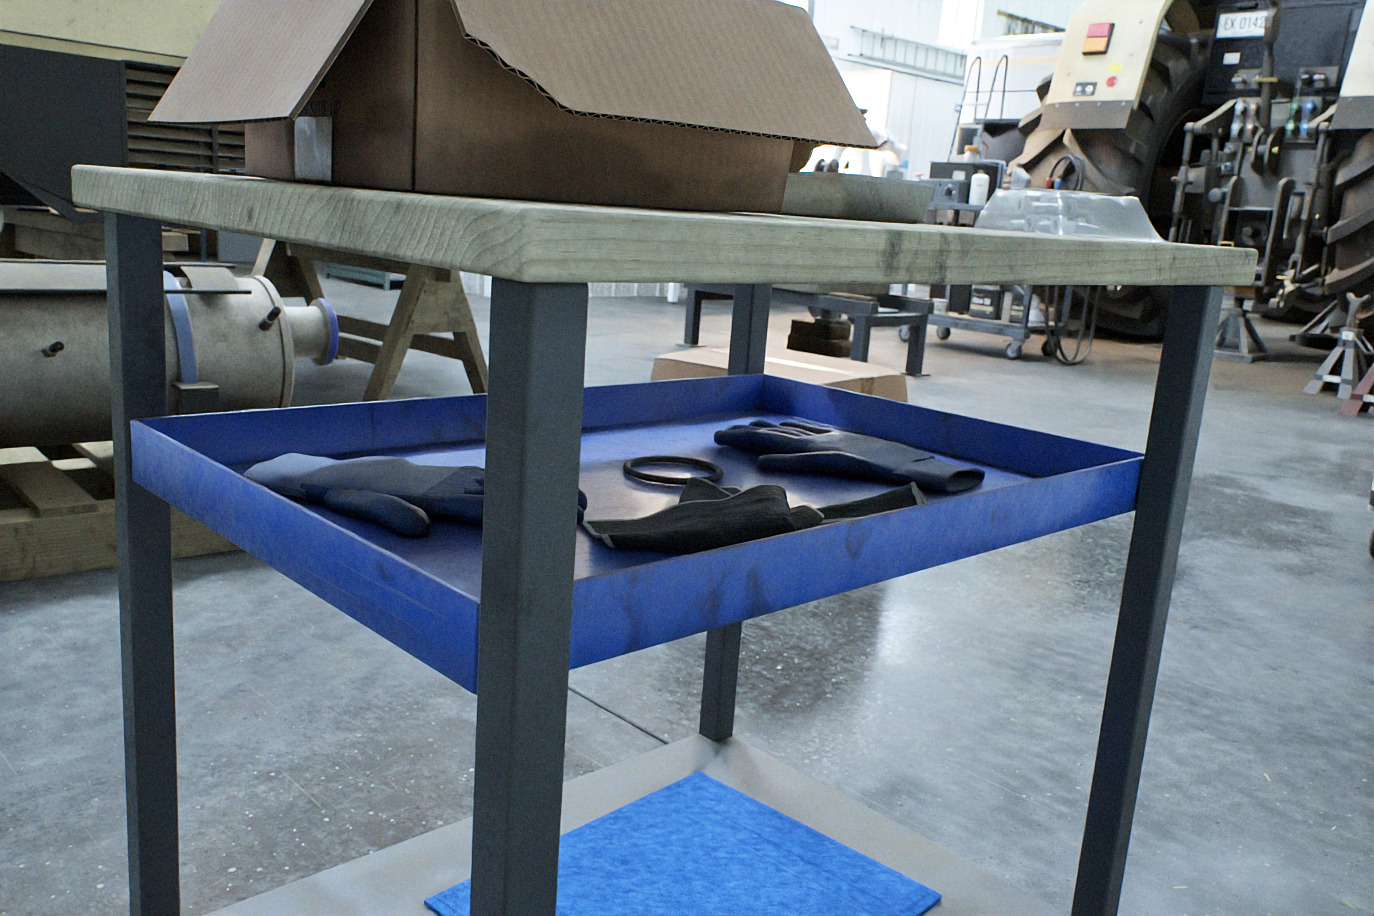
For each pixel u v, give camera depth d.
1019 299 6.494
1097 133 7.522
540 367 0.456
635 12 0.599
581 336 0.467
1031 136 7.899
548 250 0.429
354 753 1.530
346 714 1.639
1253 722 1.838
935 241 0.595
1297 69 7.305
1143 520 0.929
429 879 1.028
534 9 0.551
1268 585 2.577
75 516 2.104
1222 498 3.408
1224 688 1.968
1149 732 1.772
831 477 0.959
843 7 17.321
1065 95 7.475
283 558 0.642
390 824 1.368
